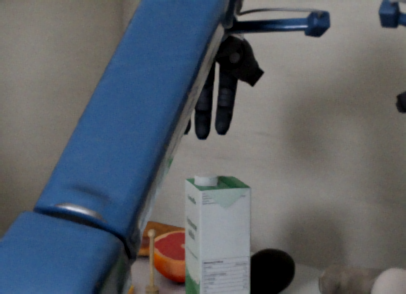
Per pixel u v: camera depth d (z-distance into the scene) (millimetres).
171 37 621
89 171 544
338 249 1353
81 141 557
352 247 1334
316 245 1382
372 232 1304
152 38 618
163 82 594
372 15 1251
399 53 1229
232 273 977
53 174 543
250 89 1431
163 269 1155
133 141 561
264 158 1431
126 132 565
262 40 1399
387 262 1293
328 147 1338
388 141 1262
